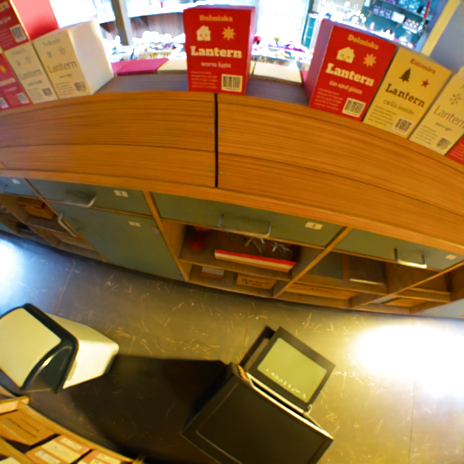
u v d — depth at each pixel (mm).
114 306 1205
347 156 282
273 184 377
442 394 857
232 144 317
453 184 246
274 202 411
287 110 244
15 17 140
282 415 648
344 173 312
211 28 170
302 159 312
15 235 1431
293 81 265
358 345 1090
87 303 1203
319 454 557
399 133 217
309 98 229
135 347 1096
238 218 537
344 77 184
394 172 276
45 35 173
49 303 1183
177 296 1249
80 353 699
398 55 140
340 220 410
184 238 947
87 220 736
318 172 326
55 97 262
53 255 1354
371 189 323
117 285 1269
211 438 618
